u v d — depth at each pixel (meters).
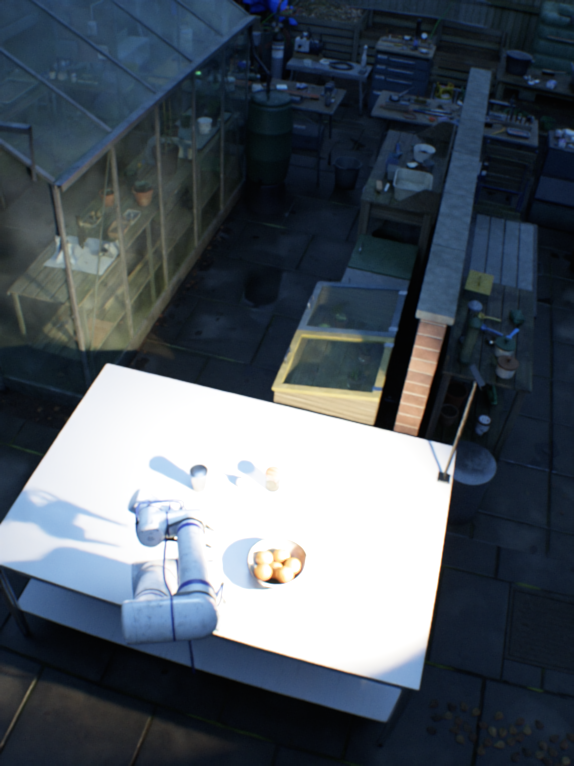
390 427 4.641
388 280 4.800
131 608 2.031
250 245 6.092
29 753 3.028
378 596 2.913
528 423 4.732
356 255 4.997
